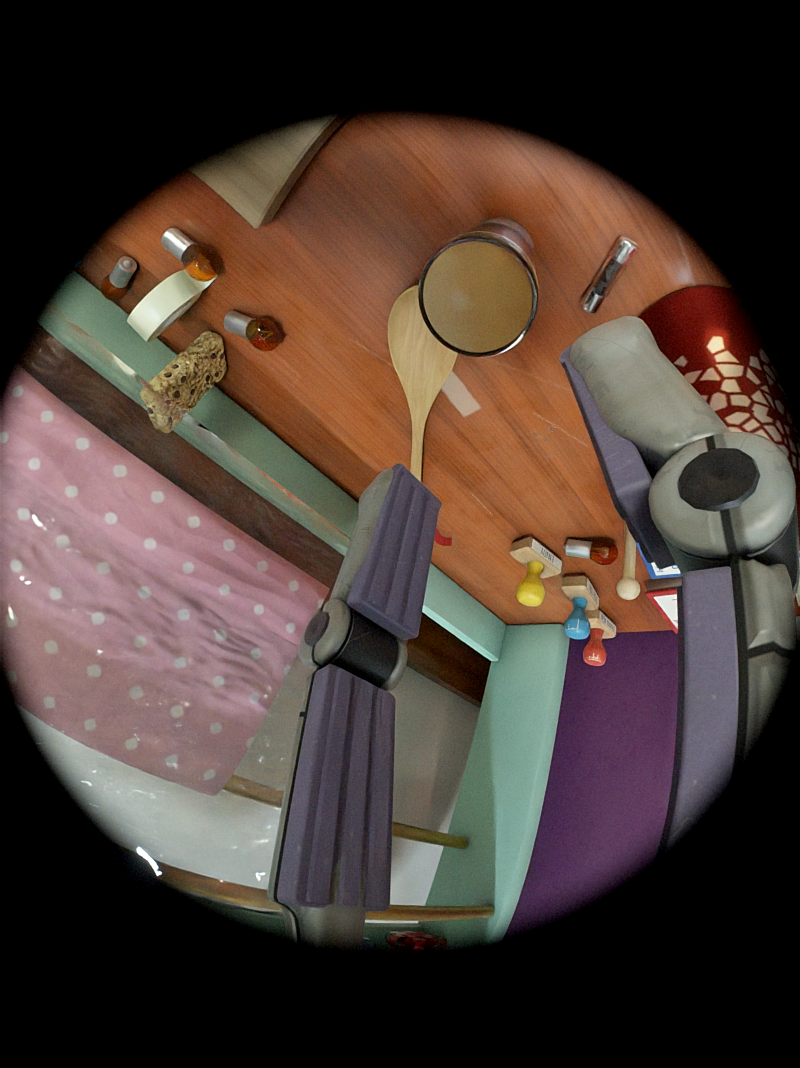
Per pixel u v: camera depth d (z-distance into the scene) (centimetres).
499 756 43.2
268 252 21.3
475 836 38.8
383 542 6.8
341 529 39.2
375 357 25.4
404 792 48.8
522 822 36.3
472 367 23.4
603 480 26.9
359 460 35.4
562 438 25.3
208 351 27.4
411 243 18.4
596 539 32.5
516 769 40.6
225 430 33.2
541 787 38.6
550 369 21.6
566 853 38.6
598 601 38.8
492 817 39.0
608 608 41.2
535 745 40.8
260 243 20.9
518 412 25.0
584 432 24.3
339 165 16.0
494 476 30.8
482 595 49.8
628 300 16.8
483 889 34.2
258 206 17.3
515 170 14.0
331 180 16.8
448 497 35.2
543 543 35.8
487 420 26.4
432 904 36.5
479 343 16.0
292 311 24.4
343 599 6.4
